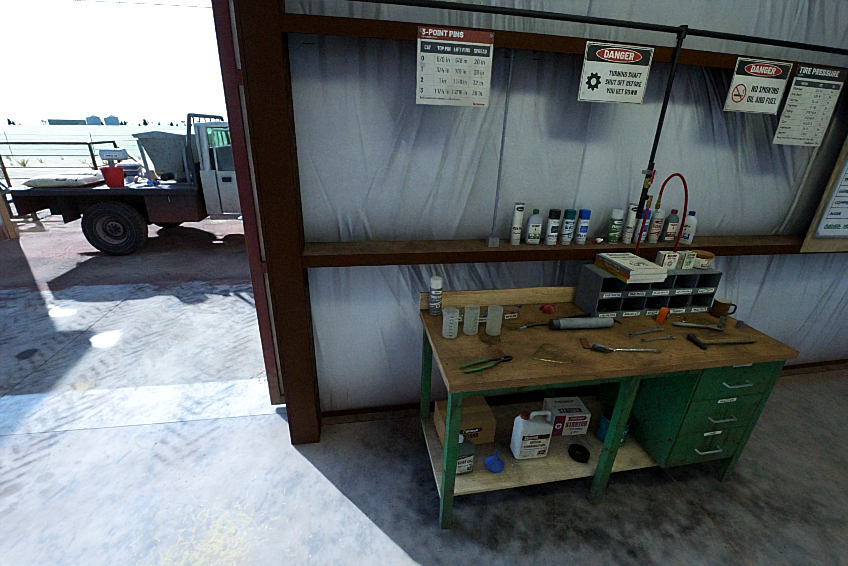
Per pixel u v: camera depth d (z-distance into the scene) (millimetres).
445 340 1771
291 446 2290
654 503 1996
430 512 1920
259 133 1615
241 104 1894
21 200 4954
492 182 2089
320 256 1876
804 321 2975
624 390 1708
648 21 1912
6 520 1775
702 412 1841
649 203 1990
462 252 2002
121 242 5363
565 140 2068
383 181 1981
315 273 2121
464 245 2111
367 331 2311
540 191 2156
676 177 2271
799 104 2009
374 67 1778
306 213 1986
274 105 1584
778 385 2999
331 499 1970
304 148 1858
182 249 5799
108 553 1665
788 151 2343
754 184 2394
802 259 2731
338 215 2020
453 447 1629
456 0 1736
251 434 2367
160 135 5147
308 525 1834
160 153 5310
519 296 2145
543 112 1989
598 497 1959
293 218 1778
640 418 2113
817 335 3081
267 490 2004
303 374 2117
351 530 1819
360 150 1900
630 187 2249
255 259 2181
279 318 1961
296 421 2233
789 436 2472
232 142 1928
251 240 2136
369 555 1712
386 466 2178
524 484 1894
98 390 2692
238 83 1833
